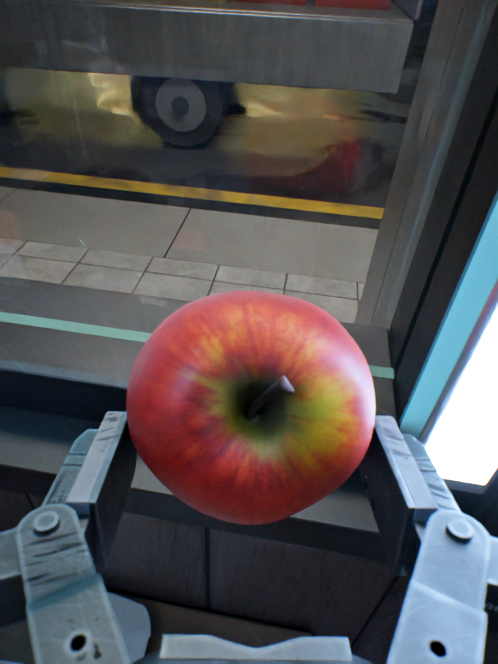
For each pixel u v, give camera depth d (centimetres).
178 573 30.2
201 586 31.1
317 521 22.7
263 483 10.8
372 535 22.5
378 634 31.1
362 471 14.0
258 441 11.1
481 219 16.3
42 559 8.8
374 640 31.9
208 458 10.8
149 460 11.5
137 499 24.3
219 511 11.3
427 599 7.7
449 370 15.9
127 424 13.1
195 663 7.3
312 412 10.6
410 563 10.5
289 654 7.5
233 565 27.9
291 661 7.4
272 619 32.7
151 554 29.0
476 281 14.6
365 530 22.5
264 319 11.2
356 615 29.6
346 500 23.6
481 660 6.8
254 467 10.9
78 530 9.4
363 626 31.5
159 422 10.8
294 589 28.6
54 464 24.6
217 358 10.8
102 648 6.9
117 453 12.1
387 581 25.7
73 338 27.0
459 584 8.5
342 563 25.2
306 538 24.1
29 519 9.7
